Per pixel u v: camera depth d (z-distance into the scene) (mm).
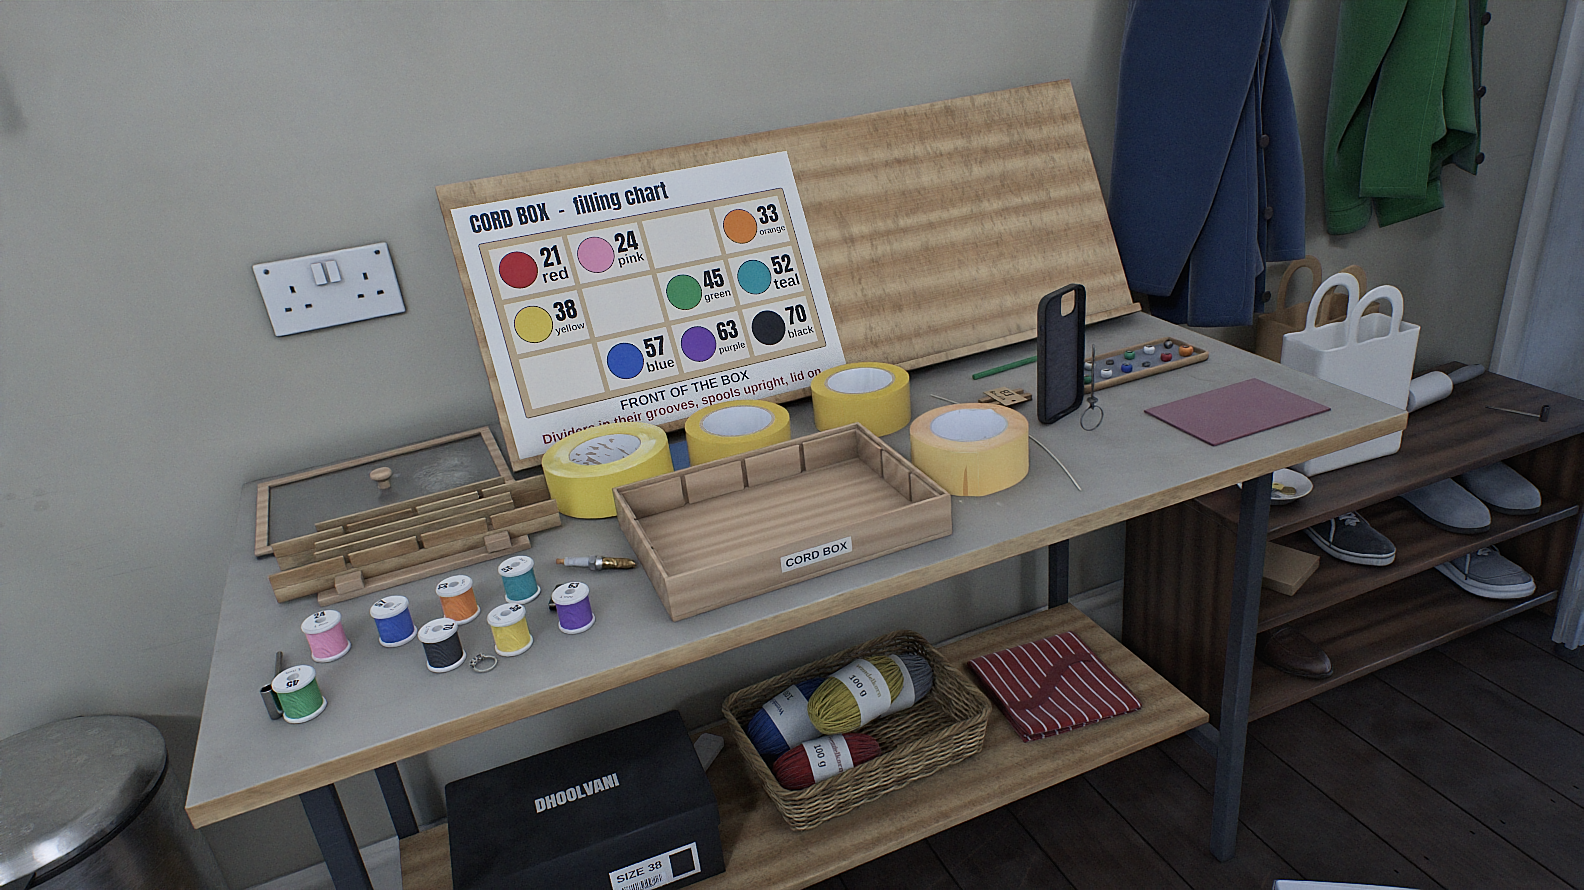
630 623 915
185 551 1287
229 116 1140
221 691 888
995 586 1830
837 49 1369
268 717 849
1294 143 1500
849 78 1389
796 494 1089
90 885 1095
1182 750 1758
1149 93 1453
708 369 1271
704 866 1333
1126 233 1526
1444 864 1511
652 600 944
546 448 1206
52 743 1182
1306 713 1808
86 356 1172
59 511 1219
